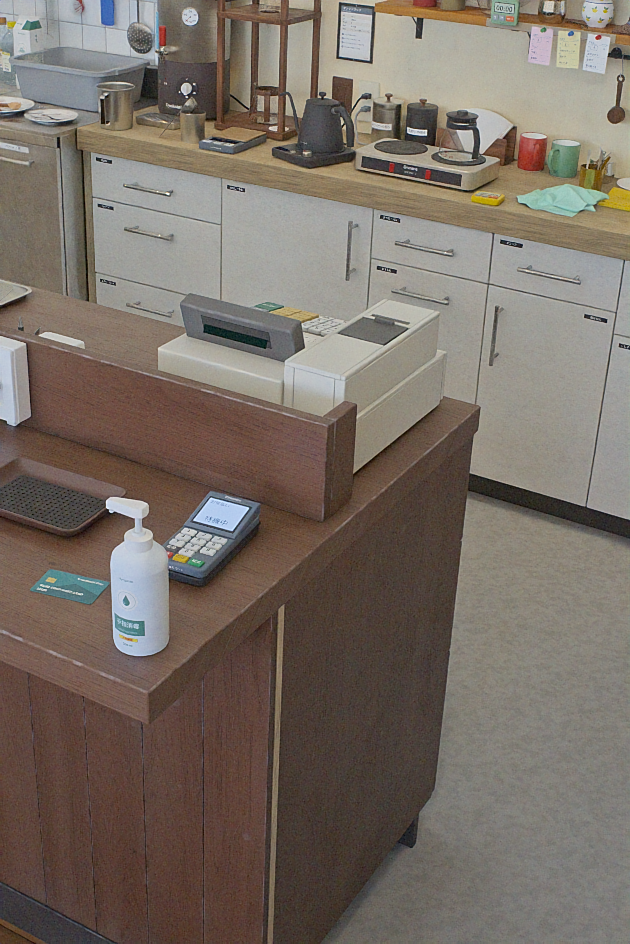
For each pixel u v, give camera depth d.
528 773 2.715
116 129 3.888
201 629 1.571
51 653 1.521
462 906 2.385
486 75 3.713
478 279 3.444
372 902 2.386
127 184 3.864
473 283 3.456
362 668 2.016
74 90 4.082
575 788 2.679
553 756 2.766
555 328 3.385
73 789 2.057
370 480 1.921
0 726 2.091
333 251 3.639
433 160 3.491
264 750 1.793
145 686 1.469
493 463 3.643
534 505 3.699
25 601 1.610
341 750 2.033
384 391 1.954
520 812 2.611
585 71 3.565
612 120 3.522
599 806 2.634
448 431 2.075
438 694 2.387
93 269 4.125
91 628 1.564
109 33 4.307
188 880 1.997
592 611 3.260
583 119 3.620
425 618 2.210
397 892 2.410
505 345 3.479
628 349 3.304
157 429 1.894
